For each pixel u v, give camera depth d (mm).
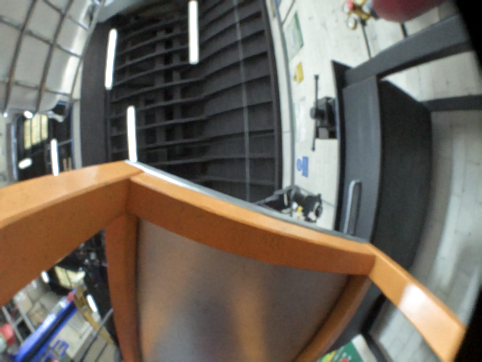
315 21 855
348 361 457
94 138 3058
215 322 163
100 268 1587
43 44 295
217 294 156
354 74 242
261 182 2525
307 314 158
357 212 268
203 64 3097
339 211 338
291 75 1555
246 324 162
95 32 2543
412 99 153
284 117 1964
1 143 1929
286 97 1810
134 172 121
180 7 2797
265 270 148
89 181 73
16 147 2592
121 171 110
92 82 2811
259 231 112
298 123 1563
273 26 1774
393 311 279
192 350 178
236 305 157
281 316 158
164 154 3474
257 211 140
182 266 152
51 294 3809
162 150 3464
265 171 2541
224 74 2787
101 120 3118
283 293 152
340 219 341
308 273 147
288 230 118
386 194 198
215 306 159
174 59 3146
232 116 2822
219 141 3111
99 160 3192
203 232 114
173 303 162
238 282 152
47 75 388
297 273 148
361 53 507
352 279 140
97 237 1567
